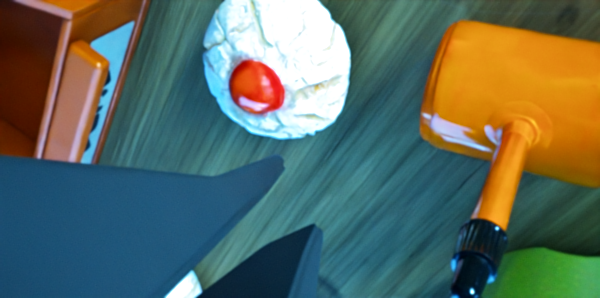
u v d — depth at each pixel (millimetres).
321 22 163
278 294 87
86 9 170
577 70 128
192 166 233
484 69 134
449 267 202
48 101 189
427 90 140
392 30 168
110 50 197
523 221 180
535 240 182
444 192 187
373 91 181
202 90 211
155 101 224
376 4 167
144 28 209
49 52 230
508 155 120
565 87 128
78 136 191
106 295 51
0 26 235
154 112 227
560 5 147
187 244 66
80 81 177
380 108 182
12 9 227
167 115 225
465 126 137
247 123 180
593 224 171
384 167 193
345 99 186
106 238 55
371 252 214
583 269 167
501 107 132
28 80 244
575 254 178
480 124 136
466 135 139
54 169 52
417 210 196
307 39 161
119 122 239
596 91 126
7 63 244
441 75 137
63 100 185
